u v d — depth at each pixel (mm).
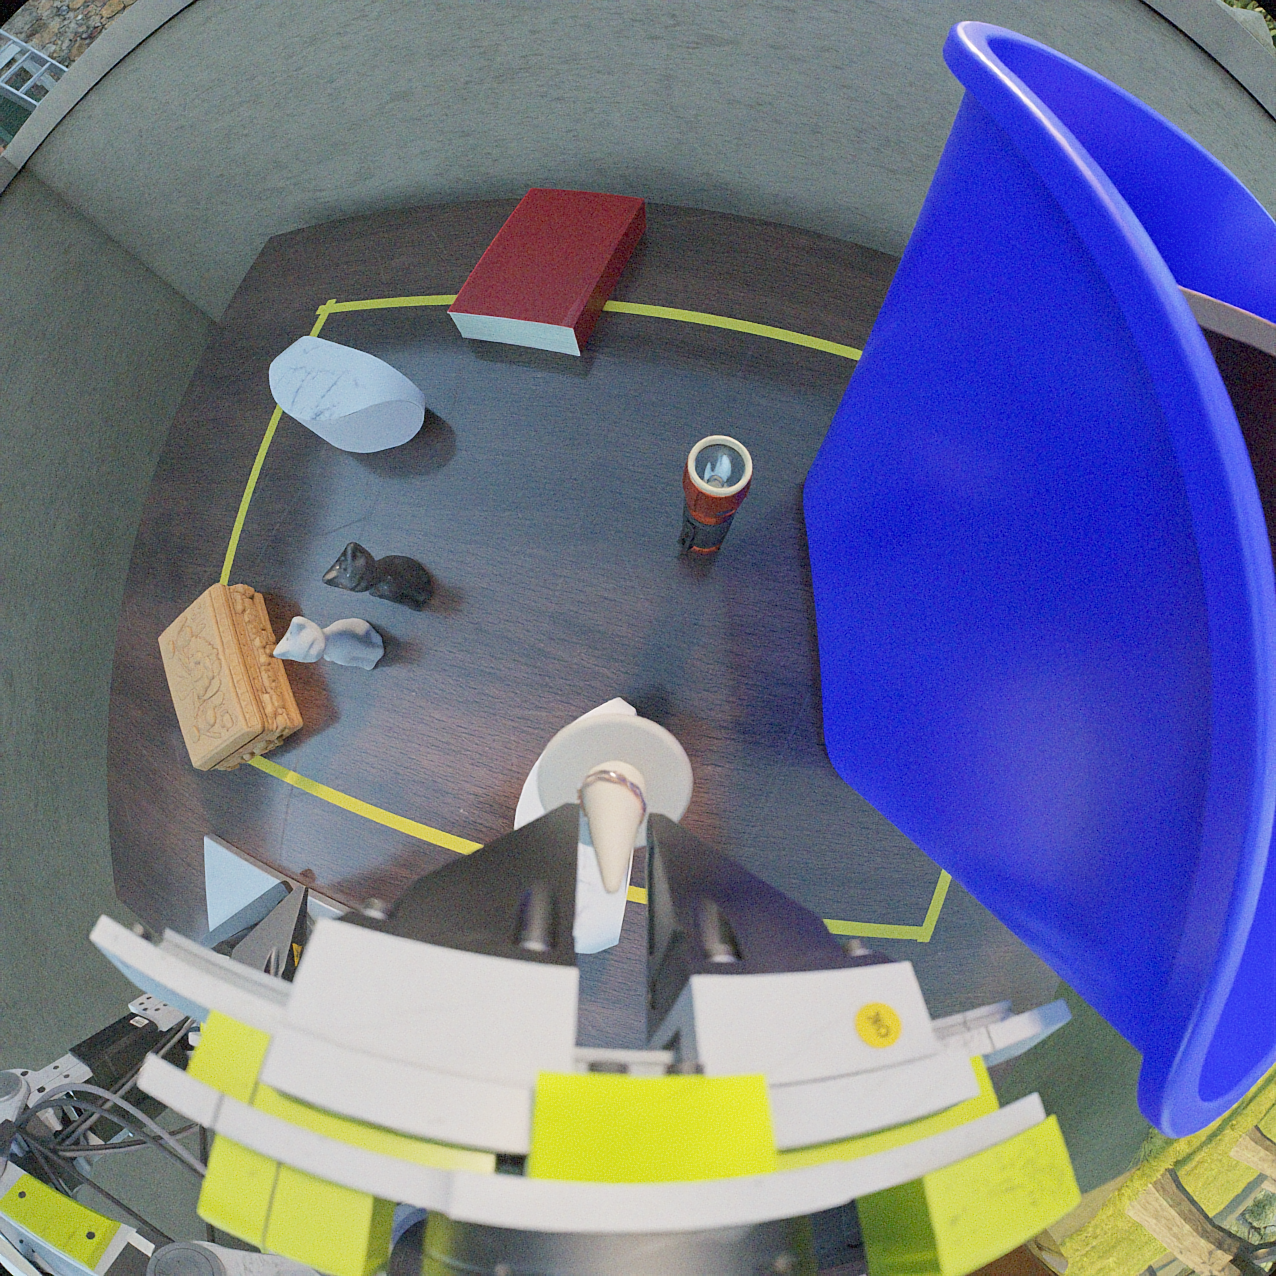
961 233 108
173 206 400
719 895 100
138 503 764
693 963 77
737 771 415
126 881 441
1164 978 53
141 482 757
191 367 791
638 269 448
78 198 253
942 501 172
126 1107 74
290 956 185
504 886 91
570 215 409
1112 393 73
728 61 285
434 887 85
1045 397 98
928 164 348
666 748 148
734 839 412
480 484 440
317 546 446
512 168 481
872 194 428
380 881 423
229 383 470
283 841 431
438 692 431
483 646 431
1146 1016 55
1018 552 126
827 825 408
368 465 448
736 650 421
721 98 340
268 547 449
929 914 397
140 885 439
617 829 121
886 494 228
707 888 102
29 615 507
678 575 427
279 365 377
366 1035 51
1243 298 90
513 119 392
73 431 524
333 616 440
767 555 424
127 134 197
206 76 181
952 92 236
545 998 64
